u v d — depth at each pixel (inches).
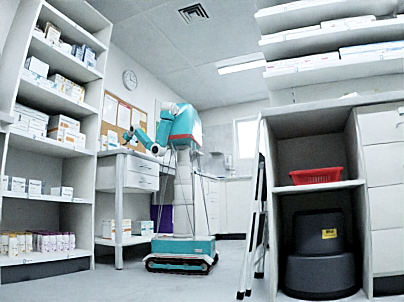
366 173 40.08
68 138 67.52
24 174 66.51
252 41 113.20
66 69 74.10
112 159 80.28
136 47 115.63
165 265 67.66
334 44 61.05
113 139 83.41
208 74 143.33
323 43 61.06
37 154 71.55
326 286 39.63
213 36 109.81
